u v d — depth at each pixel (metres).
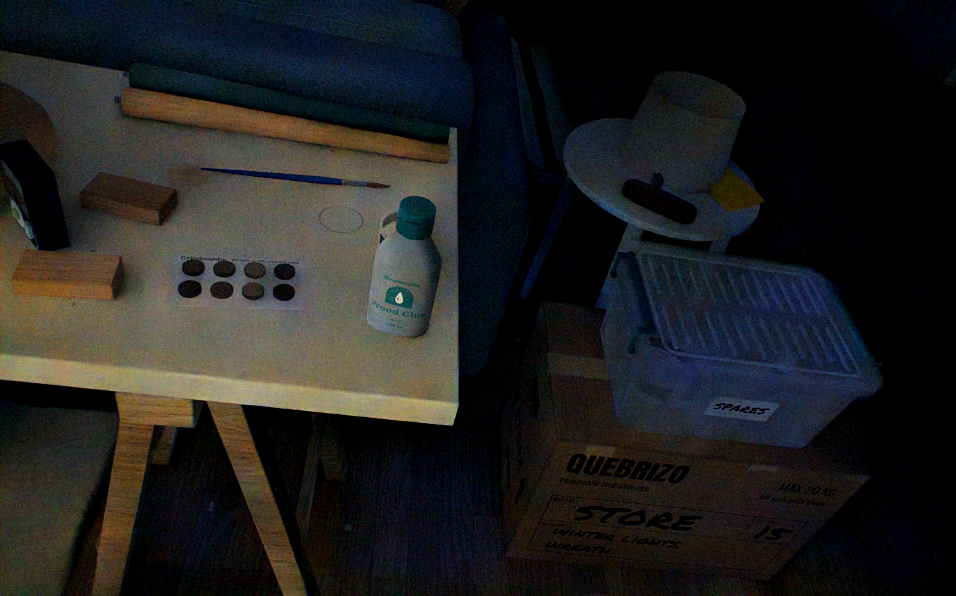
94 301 0.703
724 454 1.226
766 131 3.096
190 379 0.667
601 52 3.343
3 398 1.419
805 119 3.272
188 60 1.061
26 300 0.687
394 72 1.111
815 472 1.250
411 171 0.973
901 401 2.015
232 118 0.932
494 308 1.408
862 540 1.643
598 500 1.301
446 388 0.715
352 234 0.854
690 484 1.272
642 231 1.528
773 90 3.440
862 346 1.181
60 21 1.030
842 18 4.506
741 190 1.628
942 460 1.881
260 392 0.682
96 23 1.039
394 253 0.685
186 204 0.832
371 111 1.009
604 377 1.297
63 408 1.462
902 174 3.068
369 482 1.492
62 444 1.405
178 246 0.780
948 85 3.996
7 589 1.203
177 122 0.933
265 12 1.141
